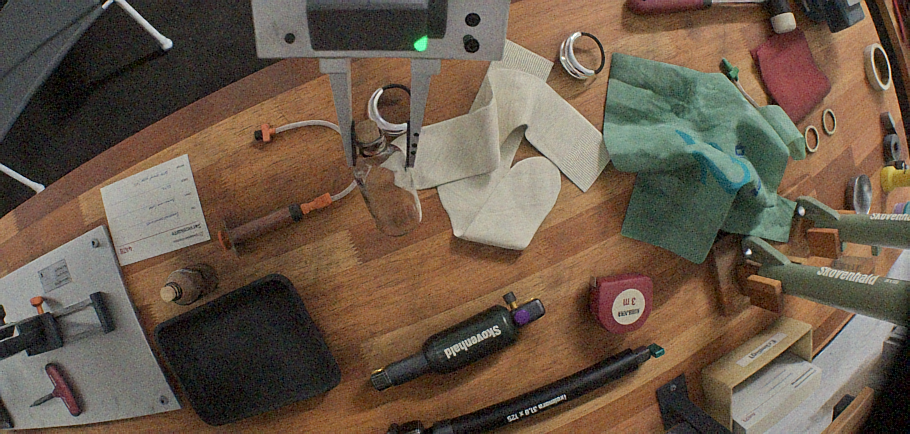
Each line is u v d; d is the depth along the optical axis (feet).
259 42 0.823
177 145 1.721
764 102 1.735
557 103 1.722
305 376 1.667
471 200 1.704
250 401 1.653
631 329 1.576
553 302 1.692
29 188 4.454
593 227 1.707
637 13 1.710
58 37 3.698
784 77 1.716
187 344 1.671
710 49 1.746
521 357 1.681
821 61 1.749
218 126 1.725
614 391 1.671
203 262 1.697
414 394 1.673
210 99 1.730
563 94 1.732
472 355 1.532
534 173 1.707
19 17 3.731
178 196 1.706
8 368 1.615
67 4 3.747
